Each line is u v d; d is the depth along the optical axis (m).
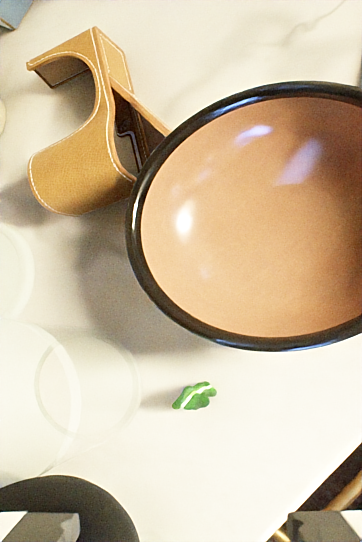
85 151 0.279
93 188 0.287
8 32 0.392
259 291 0.240
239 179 0.253
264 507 0.255
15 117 0.375
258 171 0.249
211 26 0.308
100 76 0.297
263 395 0.263
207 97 0.303
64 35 0.364
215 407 0.274
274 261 0.244
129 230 0.239
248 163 0.249
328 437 0.245
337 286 0.222
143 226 0.243
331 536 0.081
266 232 0.250
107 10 0.348
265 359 0.265
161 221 0.250
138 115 0.320
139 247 0.239
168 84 0.317
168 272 0.243
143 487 0.286
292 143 0.238
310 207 0.240
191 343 0.285
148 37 0.329
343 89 0.202
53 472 0.316
